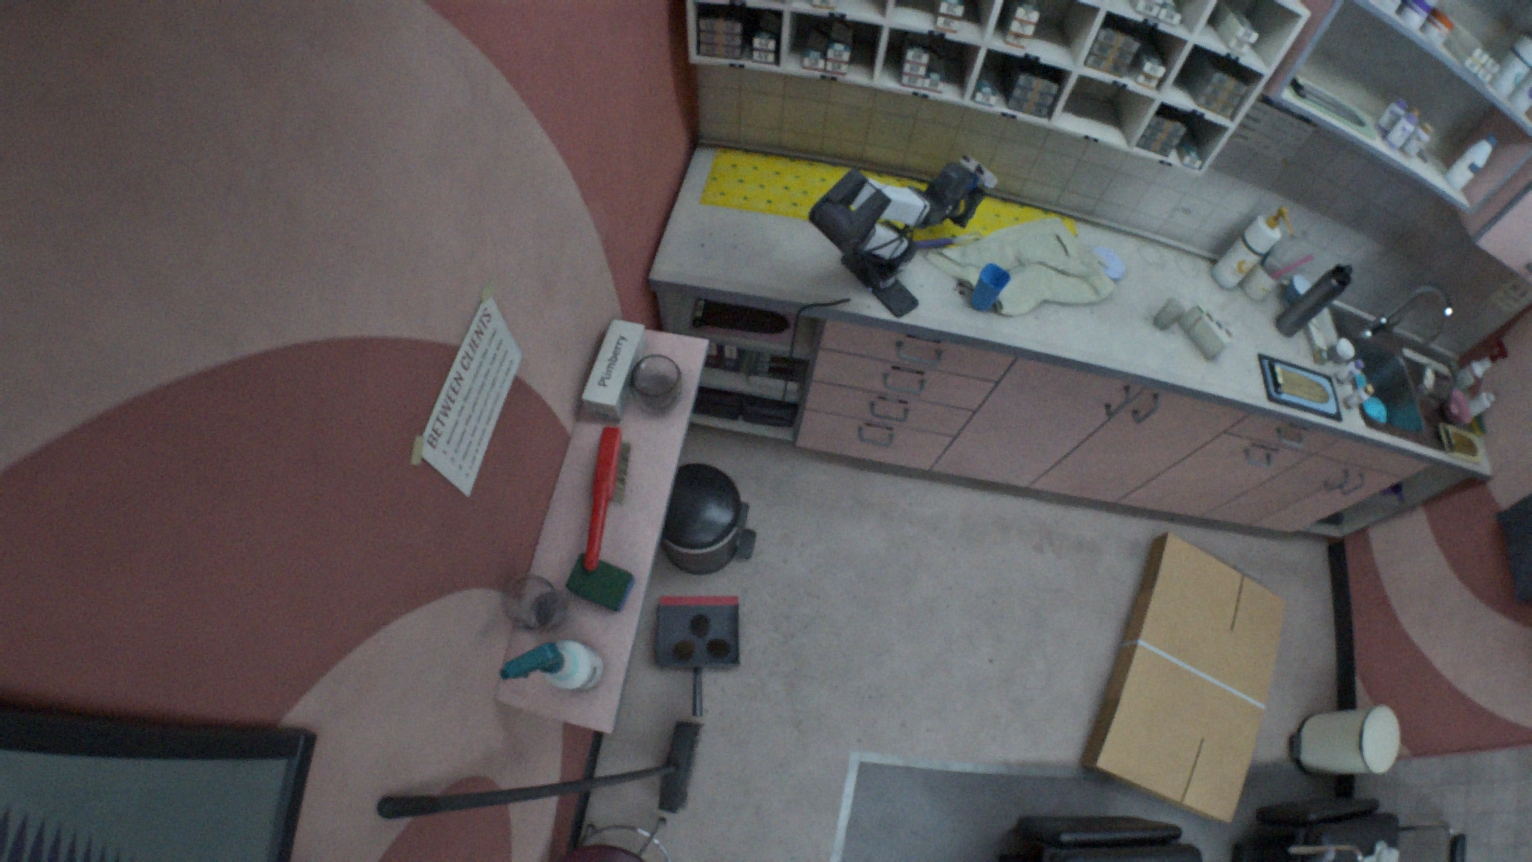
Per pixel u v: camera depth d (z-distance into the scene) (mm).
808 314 1334
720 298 1344
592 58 805
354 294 448
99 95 183
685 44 1265
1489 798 801
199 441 308
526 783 1068
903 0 1029
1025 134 1298
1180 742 1562
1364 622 1637
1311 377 1257
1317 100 835
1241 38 778
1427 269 1130
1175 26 815
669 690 1768
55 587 199
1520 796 688
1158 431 1471
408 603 604
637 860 1177
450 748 729
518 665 674
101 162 197
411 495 590
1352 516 1809
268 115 307
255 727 360
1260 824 1376
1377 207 1063
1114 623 1852
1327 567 1907
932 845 1550
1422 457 1181
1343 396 1245
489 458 766
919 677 1791
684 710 1742
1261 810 1388
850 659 1818
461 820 771
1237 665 1664
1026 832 1411
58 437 201
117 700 236
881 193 976
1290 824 1264
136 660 255
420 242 526
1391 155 808
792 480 2081
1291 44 760
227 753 314
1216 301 1363
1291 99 833
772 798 1626
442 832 707
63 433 204
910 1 1029
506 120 624
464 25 490
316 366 417
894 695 1767
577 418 1088
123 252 227
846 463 2112
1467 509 1238
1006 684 1774
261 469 370
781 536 1994
